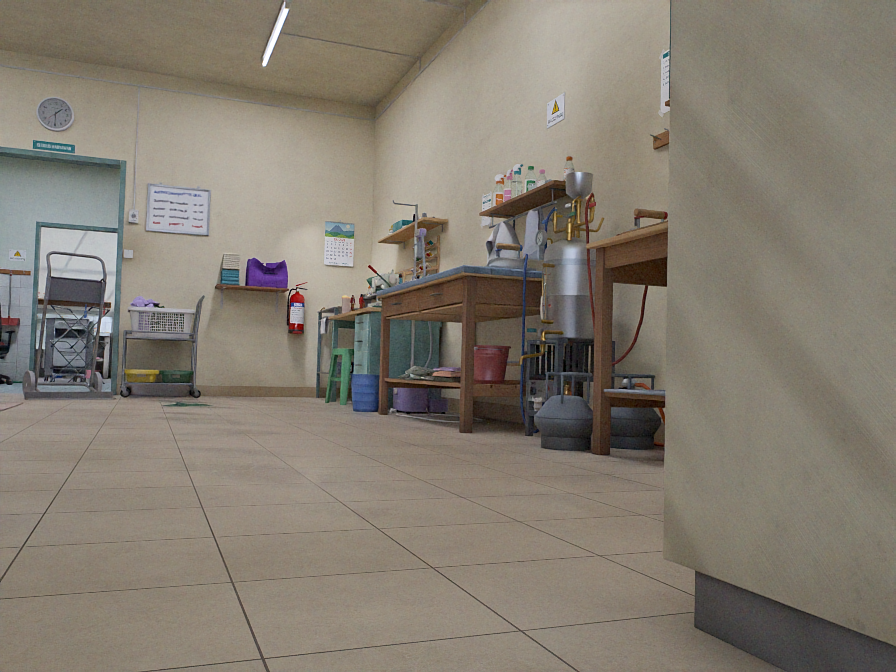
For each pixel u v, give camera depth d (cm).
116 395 691.1
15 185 1027.0
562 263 353.7
